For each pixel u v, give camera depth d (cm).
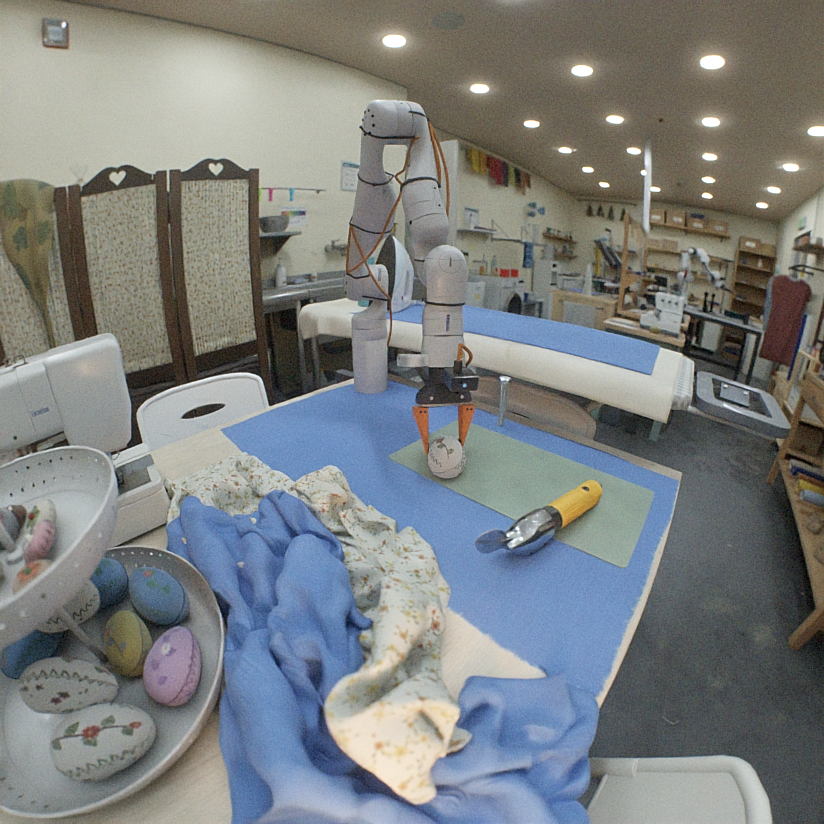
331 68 173.4
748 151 203.0
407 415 84.8
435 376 61.4
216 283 128.9
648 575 40.0
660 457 206.7
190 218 110.2
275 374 232.5
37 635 20.7
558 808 16.9
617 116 226.6
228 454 67.3
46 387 29.3
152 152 124.7
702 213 466.1
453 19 127.6
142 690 22.9
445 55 169.9
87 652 24.4
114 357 35.9
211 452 67.6
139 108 108.2
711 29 88.7
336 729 17.2
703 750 56.3
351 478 61.8
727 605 100.1
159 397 87.3
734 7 70.4
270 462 65.3
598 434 236.4
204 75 122.8
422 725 19.6
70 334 94.3
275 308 167.4
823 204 200.9
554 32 129.1
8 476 21.8
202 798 16.1
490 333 92.7
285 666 25.8
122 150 112.5
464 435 65.3
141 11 81.4
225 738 20.2
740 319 313.0
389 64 182.7
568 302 275.9
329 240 233.8
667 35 105.0
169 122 123.3
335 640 28.1
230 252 129.7
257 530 40.1
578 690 26.9
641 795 20.3
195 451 67.6
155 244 104.2
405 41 152.1
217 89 132.2
